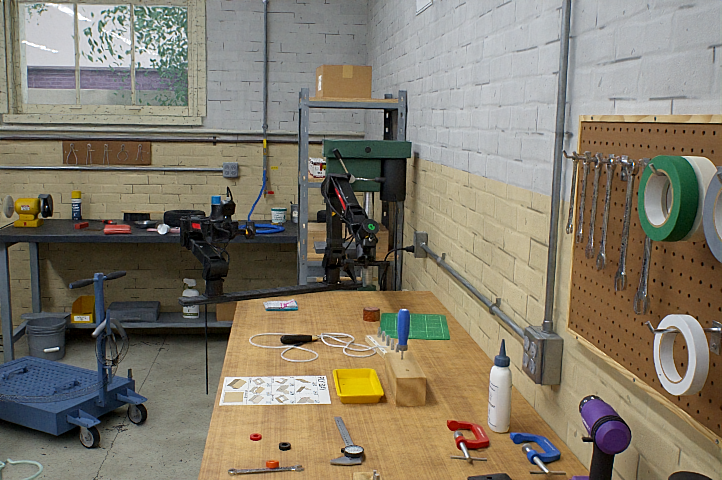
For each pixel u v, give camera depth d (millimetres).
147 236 4517
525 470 1426
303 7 5118
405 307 2662
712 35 1026
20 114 5007
